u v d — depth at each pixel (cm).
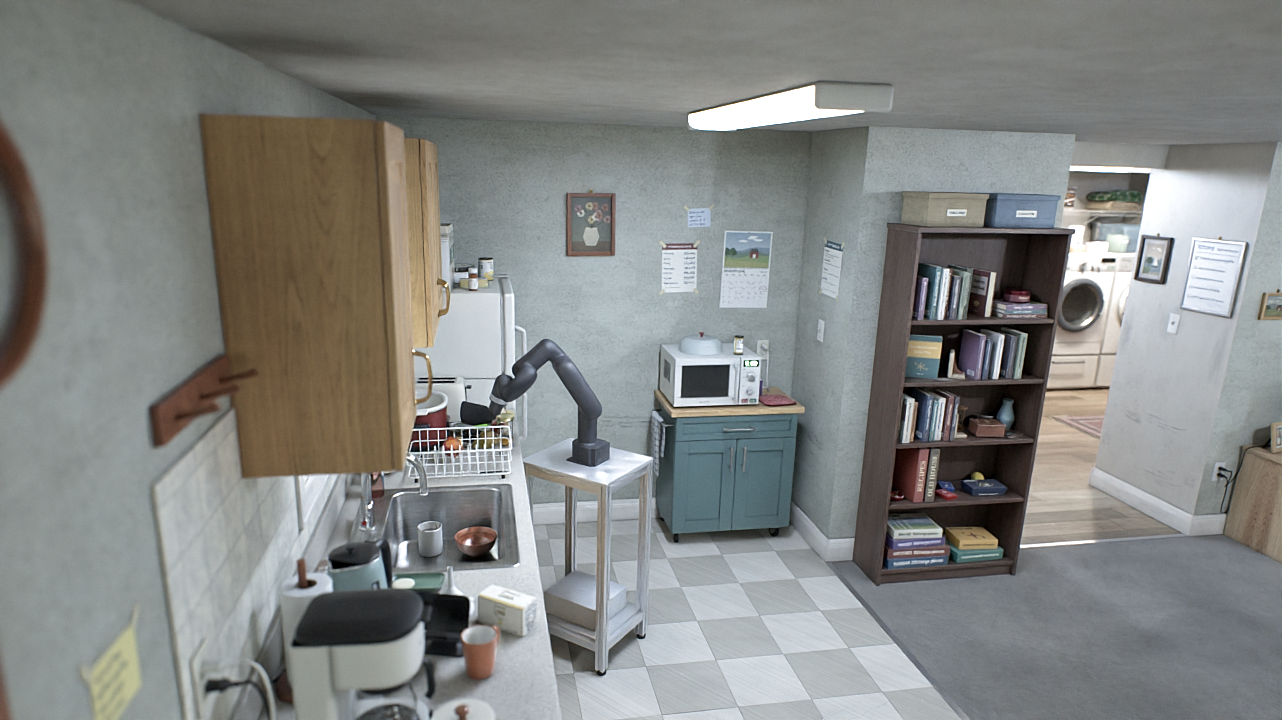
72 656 94.2
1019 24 113.7
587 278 428.8
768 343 457.6
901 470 404.1
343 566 192.3
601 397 447.8
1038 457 591.5
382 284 154.3
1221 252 442.5
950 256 390.2
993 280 375.9
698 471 424.5
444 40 142.7
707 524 433.0
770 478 433.7
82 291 98.6
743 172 429.6
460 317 356.8
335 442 160.5
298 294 151.8
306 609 150.0
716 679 324.1
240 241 147.5
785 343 460.2
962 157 380.7
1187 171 463.3
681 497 425.8
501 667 180.8
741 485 430.6
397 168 175.3
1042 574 417.0
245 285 149.6
